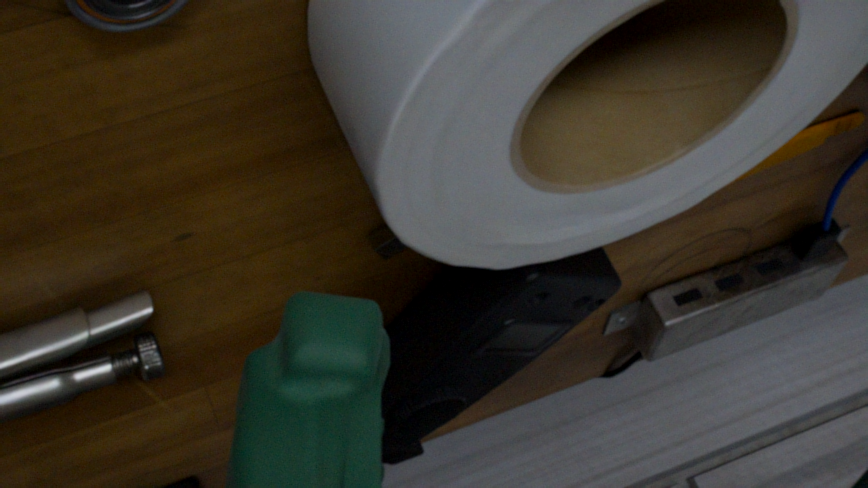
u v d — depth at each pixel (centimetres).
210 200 34.7
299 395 17.0
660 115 33.2
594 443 66.0
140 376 42.4
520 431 66.2
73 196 31.9
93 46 27.4
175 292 38.4
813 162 50.7
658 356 58.0
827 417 68.1
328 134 34.3
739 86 31.7
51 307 36.2
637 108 33.6
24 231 32.4
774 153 47.3
